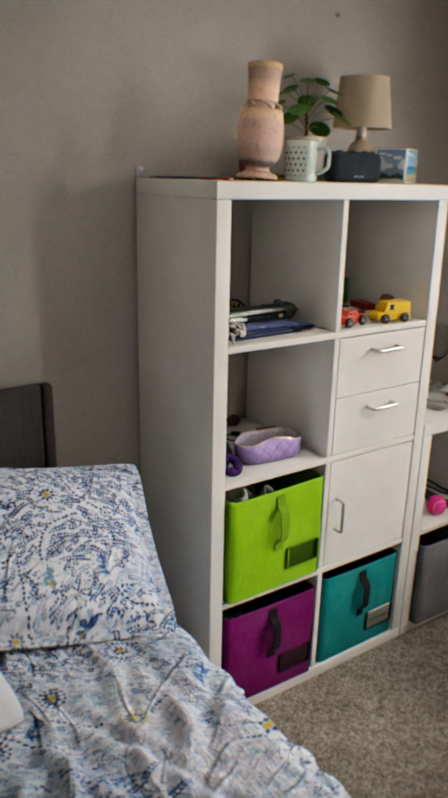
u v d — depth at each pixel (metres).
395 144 2.307
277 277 1.990
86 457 1.978
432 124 2.377
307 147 1.645
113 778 1.040
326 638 2.154
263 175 1.619
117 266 1.873
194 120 1.881
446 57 2.330
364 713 2.020
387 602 2.286
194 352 1.700
